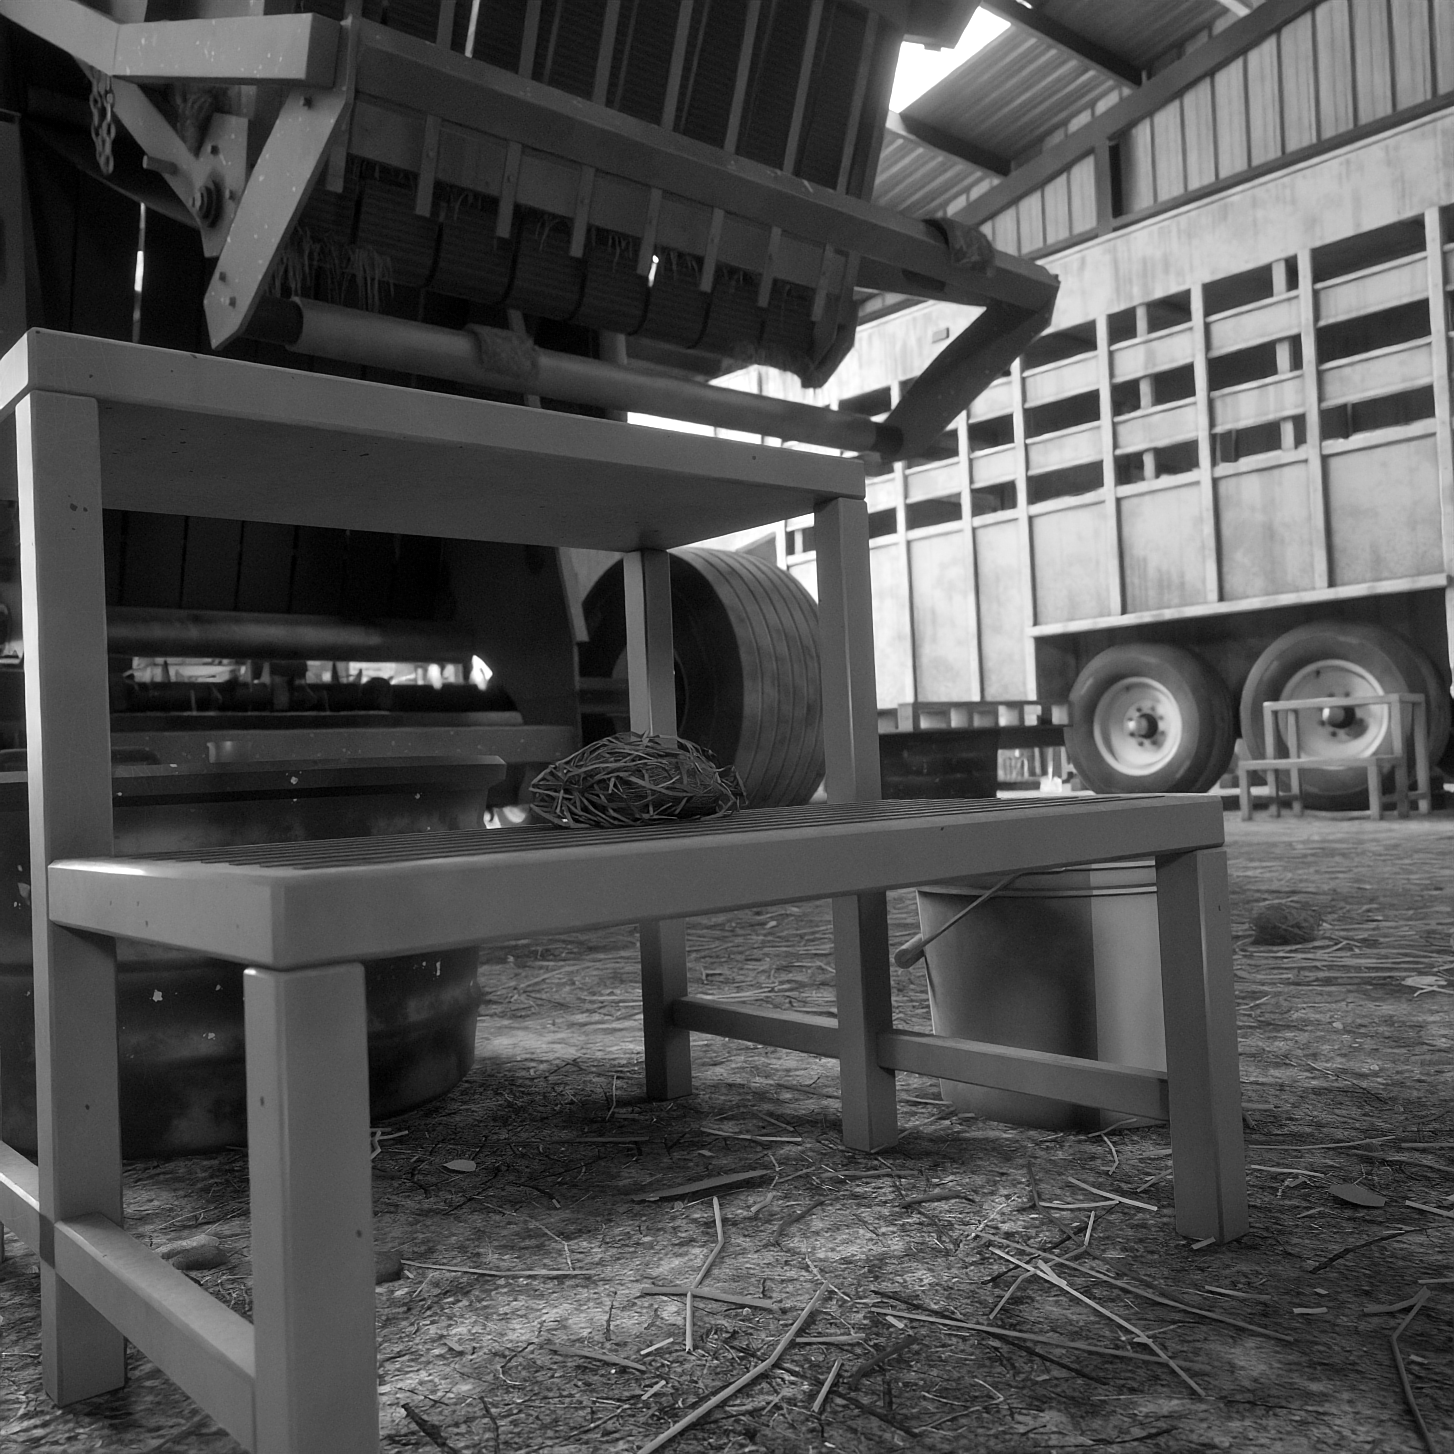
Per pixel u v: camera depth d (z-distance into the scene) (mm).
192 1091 1042
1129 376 6054
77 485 653
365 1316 442
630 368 3113
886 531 8322
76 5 2910
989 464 6638
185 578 4666
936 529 6866
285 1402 427
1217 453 7822
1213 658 6133
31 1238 664
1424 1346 631
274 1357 433
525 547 4860
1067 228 13455
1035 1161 938
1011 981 1025
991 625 6642
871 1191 888
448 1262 794
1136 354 6041
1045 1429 567
